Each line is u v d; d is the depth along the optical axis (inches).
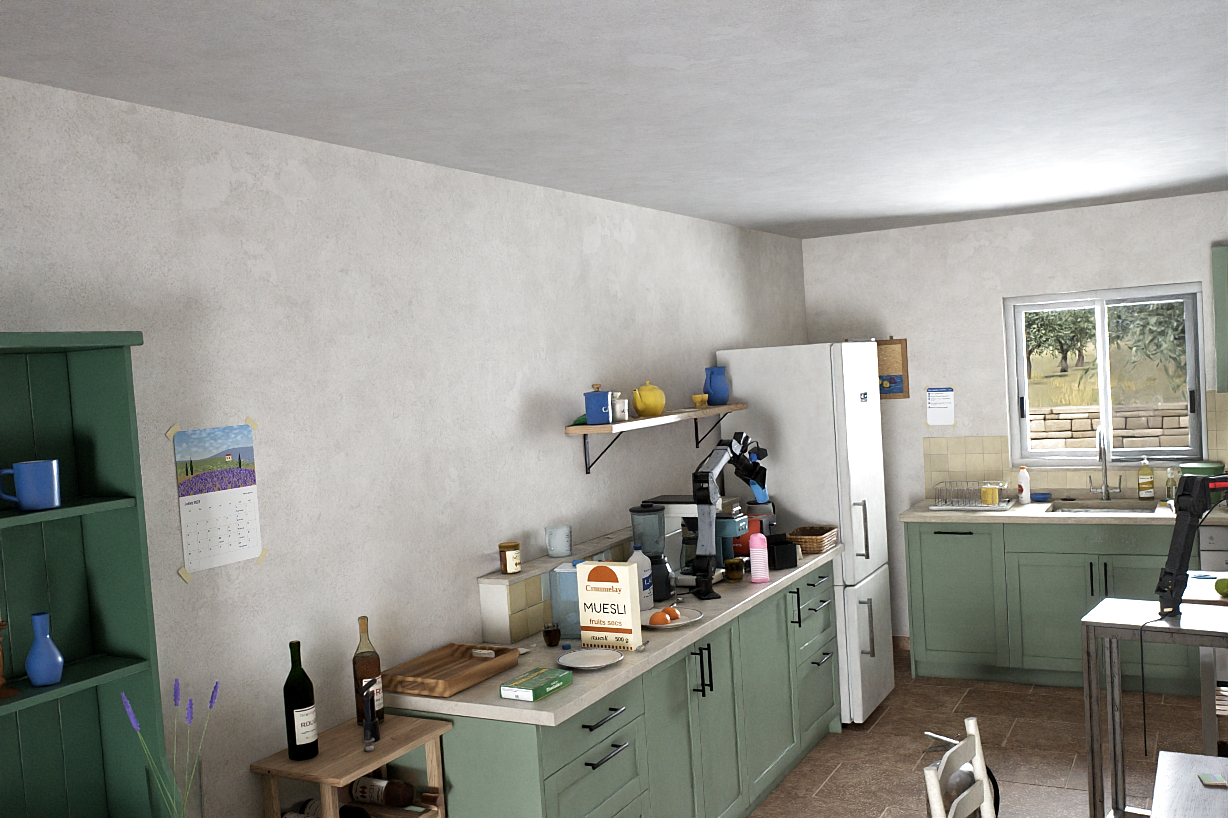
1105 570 217.09
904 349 256.06
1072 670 223.03
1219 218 224.70
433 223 141.19
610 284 181.83
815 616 197.62
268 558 115.05
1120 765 153.04
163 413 104.21
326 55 91.46
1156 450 234.99
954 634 234.01
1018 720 208.07
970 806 102.99
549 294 165.14
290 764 110.54
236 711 110.68
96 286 98.40
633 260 189.28
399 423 134.08
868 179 178.21
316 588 120.96
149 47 86.25
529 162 144.68
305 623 119.35
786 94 115.89
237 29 83.33
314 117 112.54
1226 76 120.57
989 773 142.46
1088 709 143.63
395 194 134.81
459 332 145.27
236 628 111.03
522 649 141.57
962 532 229.79
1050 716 209.10
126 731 94.53
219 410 110.05
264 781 110.82
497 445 152.03
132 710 85.34
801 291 265.15
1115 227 233.93
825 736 206.29
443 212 143.09
